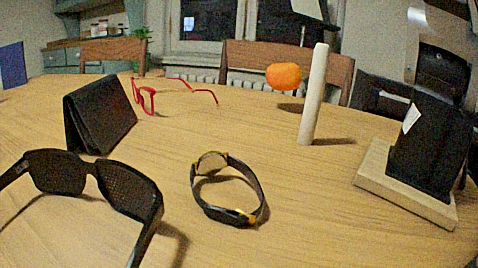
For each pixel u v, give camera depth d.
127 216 0.153
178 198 0.176
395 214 0.156
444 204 0.137
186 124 0.312
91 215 0.150
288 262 0.125
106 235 0.135
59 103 0.398
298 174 0.213
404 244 0.125
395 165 0.193
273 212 0.166
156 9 1.356
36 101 0.420
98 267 0.112
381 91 0.840
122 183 0.150
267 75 0.359
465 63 0.099
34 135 0.263
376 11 0.873
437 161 0.149
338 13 1.018
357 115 0.406
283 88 0.349
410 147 0.171
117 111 0.265
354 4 0.912
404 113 0.782
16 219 0.129
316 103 0.242
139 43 0.724
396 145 0.197
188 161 0.227
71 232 0.132
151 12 1.379
